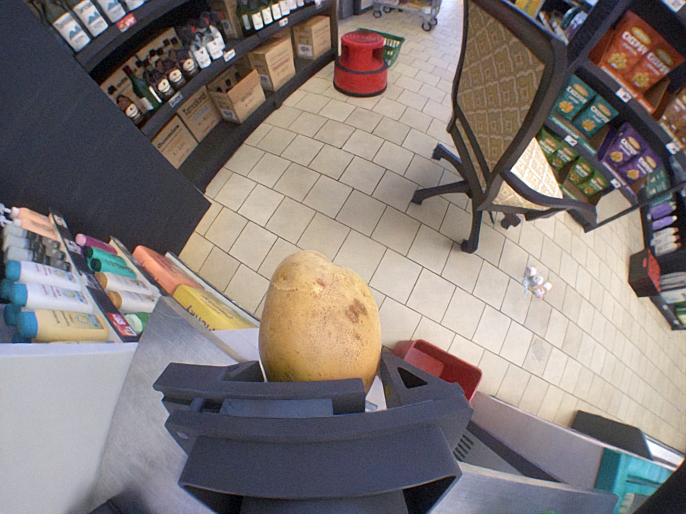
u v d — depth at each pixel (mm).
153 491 158
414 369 112
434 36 1799
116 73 510
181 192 977
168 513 149
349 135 1341
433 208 1200
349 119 1380
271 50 1019
